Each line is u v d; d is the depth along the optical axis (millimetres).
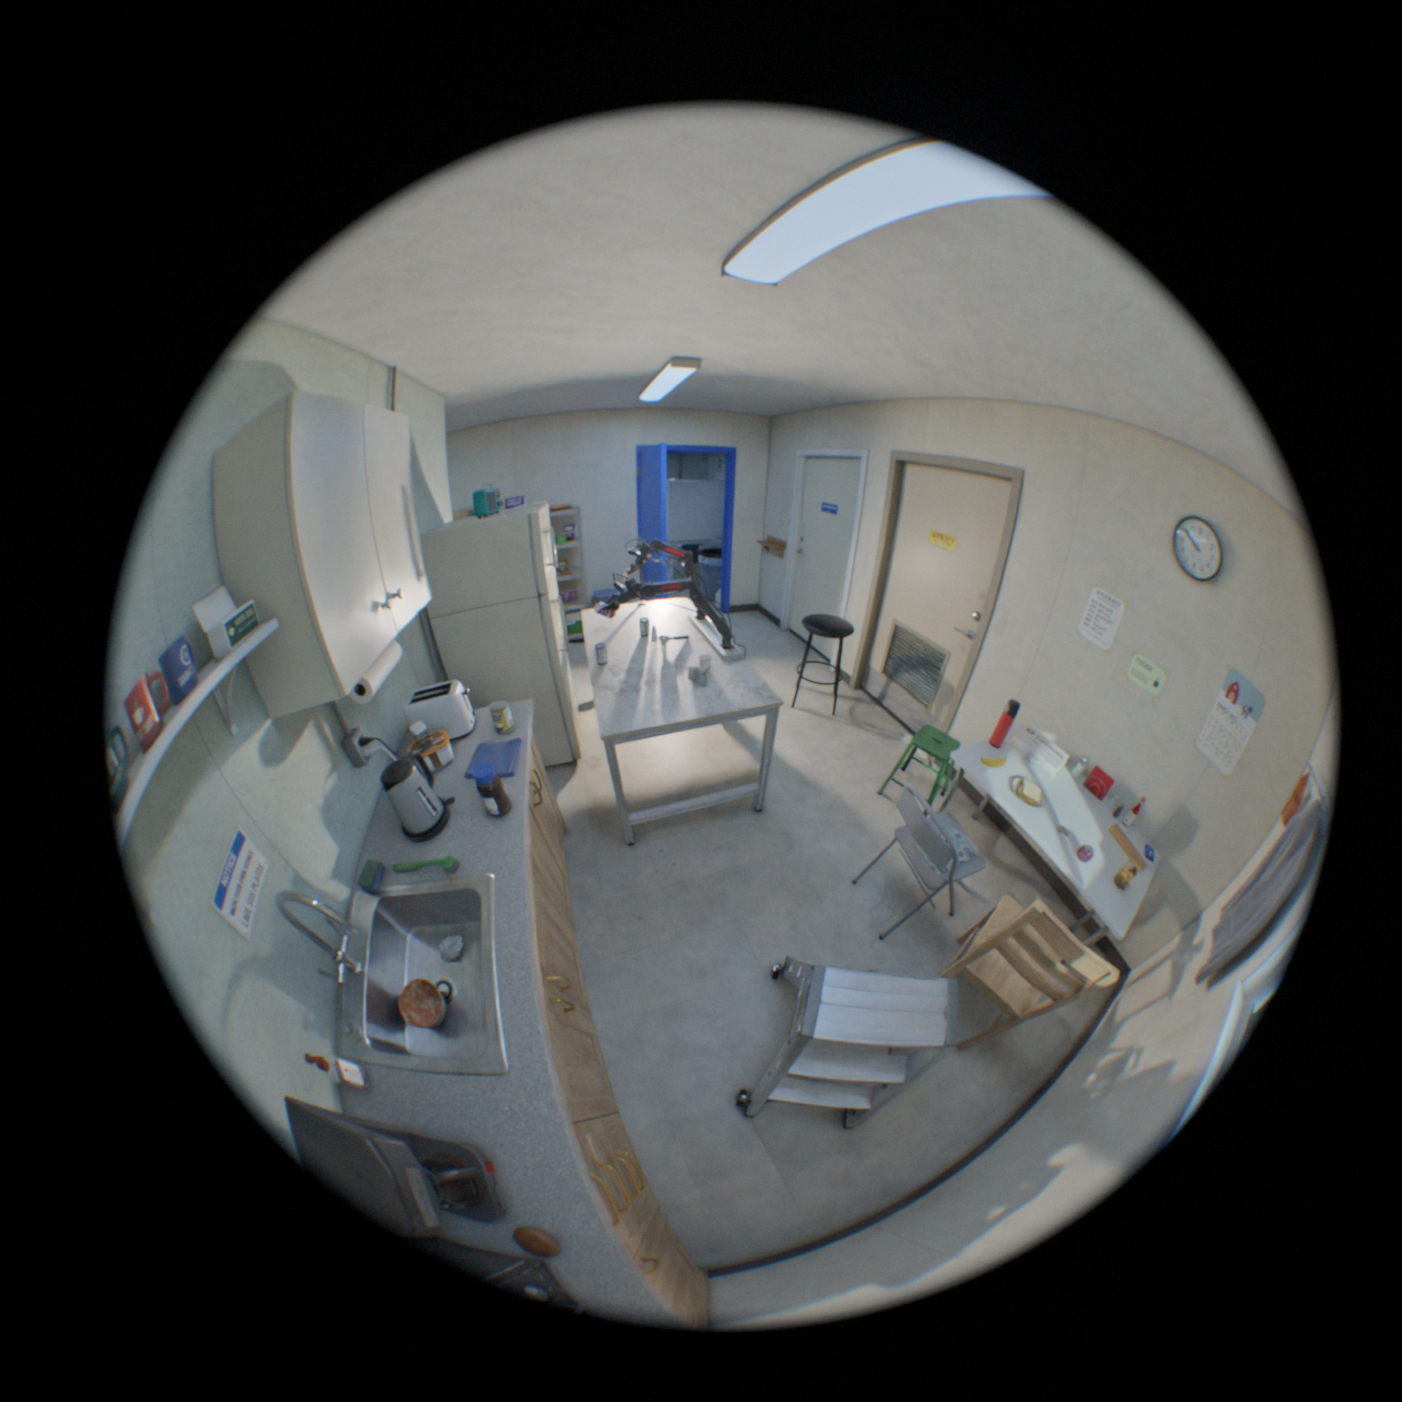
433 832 905
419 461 1355
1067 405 918
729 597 4855
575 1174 291
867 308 804
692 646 2249
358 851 795
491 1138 309
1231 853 481
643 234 415
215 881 186
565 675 2269
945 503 2086
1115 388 487
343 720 819
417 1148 192
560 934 1185
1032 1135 398
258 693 444
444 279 341
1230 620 503
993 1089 802
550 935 1039
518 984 627
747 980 1422
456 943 788
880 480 2499
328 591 502
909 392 1782
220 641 242
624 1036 1173
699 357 1643
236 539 252
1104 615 1225
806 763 2621
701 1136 826
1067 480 1172
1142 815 1089
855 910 1706
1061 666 1545
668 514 5025
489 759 1198
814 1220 443
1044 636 1617
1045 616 1582
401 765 845
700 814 2222
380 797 997
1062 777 1438
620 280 680
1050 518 1365
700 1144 795
